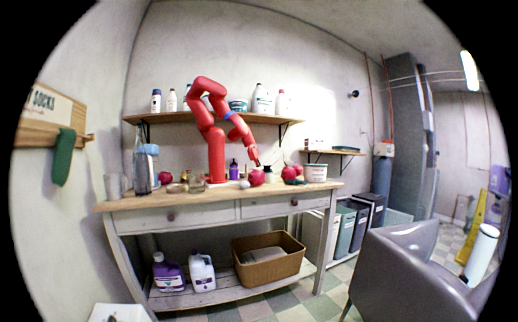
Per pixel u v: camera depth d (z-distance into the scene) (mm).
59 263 254
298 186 822
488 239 412
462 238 1268
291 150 1425
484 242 458
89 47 276
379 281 515
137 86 855
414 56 1121
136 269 948
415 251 554
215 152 843
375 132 1865
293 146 1425
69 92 282
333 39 1354
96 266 493
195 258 887
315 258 1365
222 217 705
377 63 1685
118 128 834
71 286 279
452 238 1383
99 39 315
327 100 1464
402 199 1772
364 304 581
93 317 282
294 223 1597
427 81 1262
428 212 1619
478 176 1188
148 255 1127
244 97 1179
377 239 585
